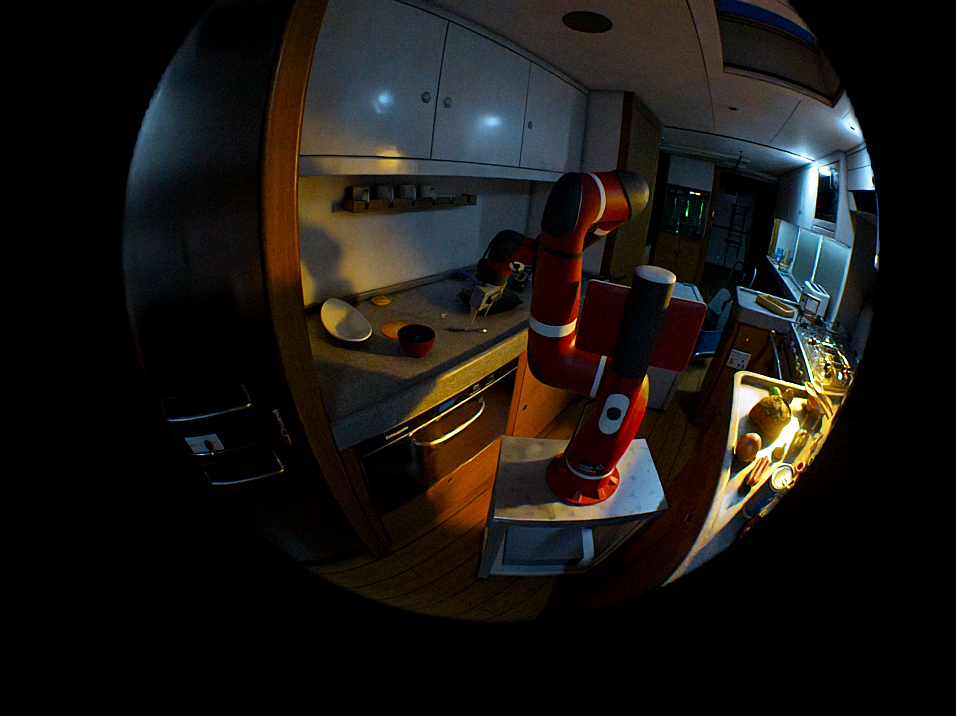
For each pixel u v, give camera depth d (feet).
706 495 1.492
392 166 2.995
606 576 2.192
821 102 2.096
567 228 1.918
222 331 1.254
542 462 2.515
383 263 4.482
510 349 3.661
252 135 1.221
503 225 6.531
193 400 1.027
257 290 1.426
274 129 1.285
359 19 2.208
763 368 4.772
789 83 2.388
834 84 1.512
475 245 6.000
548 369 2.317
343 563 2.125
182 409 0.918
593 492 2.085
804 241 7.035
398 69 2.725
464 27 3.180
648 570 1.220
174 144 0.836
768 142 5.621
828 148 3.545
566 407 6.675
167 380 0.854
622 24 2.716
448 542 3.143
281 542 1.306
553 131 5.136
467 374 3.102
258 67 1.108
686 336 1.863
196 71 0.787
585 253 6.424
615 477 2.264
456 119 3.489
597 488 2.082
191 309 1.077
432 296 4.738
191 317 1.077
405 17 2.557
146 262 0.782
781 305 5.117
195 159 0.980
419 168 3.261
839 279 3.725
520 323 4.211
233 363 1.316
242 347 1.368
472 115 3.662
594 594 1.653
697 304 1.814
